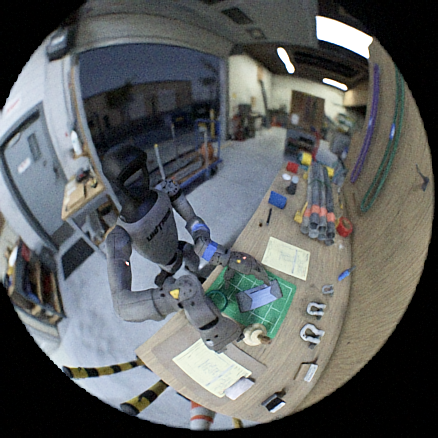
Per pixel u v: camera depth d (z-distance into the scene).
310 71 3.079
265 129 5.889
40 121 0.535
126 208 0.357
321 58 1.906
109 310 0.811
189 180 2.004
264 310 0.331
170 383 0.126
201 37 1.573
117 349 0.499
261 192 2.190
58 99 0.562
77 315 0.595
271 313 0.318
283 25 0.836
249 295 0.354
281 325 0.278
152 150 4.004
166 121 6.298
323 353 0.123
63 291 0.730
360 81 1.287
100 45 0.607
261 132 5.343
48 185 0.970
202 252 0.374
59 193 1.180
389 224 0.173
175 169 2.122
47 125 0.632
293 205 0.707
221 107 3.635
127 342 0.600
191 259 0.746
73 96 0.446
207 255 0.372
